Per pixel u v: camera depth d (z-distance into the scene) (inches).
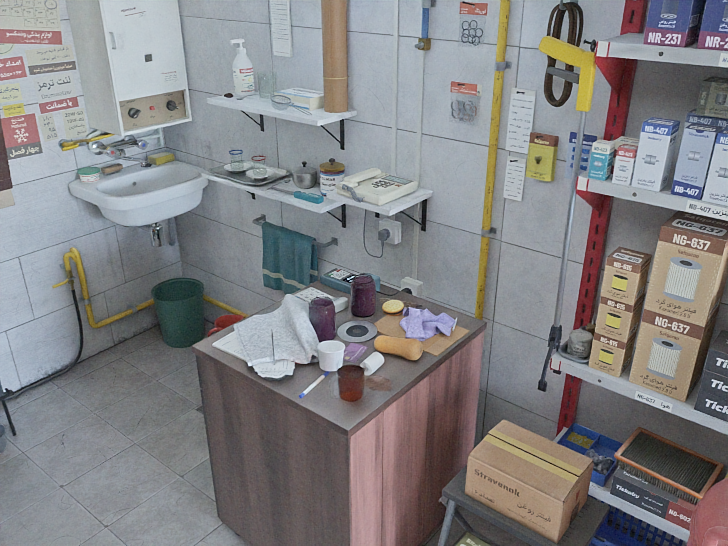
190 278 125.79
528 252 79.69
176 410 106.60
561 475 61.89
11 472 94.10
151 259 125.03
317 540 69.75
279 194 93.75
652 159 58.18
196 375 115.30
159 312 120.21
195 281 125.36
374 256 93.25
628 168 59.74
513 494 62.91
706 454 74.12
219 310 128.09
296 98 88.79
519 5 69.92
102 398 109.49
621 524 81.99
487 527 84.95
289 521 72.14
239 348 71.03
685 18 52.72
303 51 91.36
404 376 66.81
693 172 56.40
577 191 63.86
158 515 86.91
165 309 118.86
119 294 121.66
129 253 120.87
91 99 104.68
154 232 112.17
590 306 75.73
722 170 54.90
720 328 68.29
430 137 82.92
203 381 73.49
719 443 72.69
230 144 108.40
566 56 60.74
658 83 63.91
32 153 102.14
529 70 71.68
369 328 74.84
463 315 77.83
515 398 88.82
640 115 66.00
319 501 66.83
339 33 82.93
